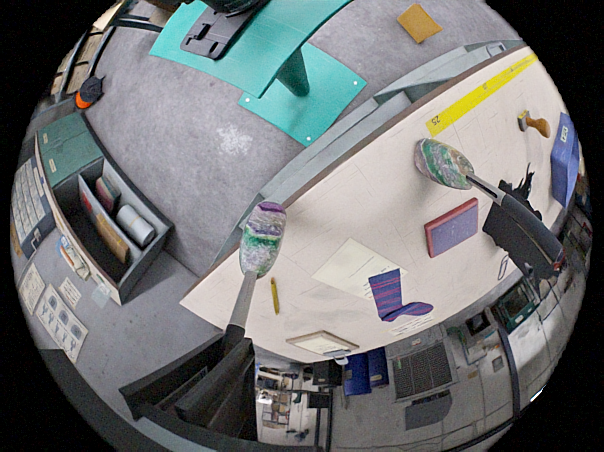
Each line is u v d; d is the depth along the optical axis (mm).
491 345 1669
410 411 1343
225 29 104
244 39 122
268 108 882
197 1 64
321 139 906
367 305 357
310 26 111
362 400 2981
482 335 1807
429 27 315
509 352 1091
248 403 58
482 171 168
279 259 293
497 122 118
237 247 297
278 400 4007
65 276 519
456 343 2463
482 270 283
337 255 276
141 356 856
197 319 1564
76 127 548
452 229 216
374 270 290
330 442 2244
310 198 227
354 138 560
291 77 405
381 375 2286
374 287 313
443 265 278
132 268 910
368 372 2678
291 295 350
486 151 150
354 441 1992
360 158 192
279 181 1067
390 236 250
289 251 281
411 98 430
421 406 1296
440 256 265
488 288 328
